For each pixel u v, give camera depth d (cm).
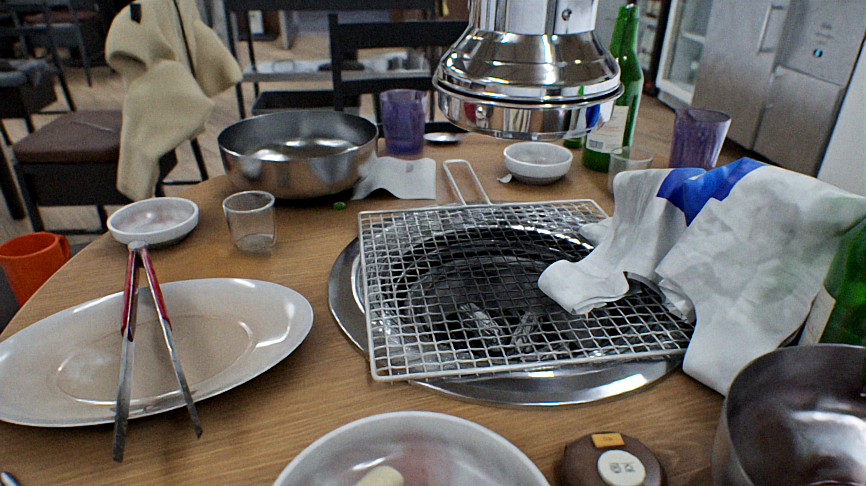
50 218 230.3
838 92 222.8
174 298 50.7
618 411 41.0
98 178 175.2
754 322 42.8
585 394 41.6
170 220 65.8
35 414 38.4
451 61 43.9
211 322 48.9
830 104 226.4
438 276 64.4
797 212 39.6
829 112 227.1
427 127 147.0
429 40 139.8
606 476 33.4
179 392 41.3
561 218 65.5
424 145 90.0
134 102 156.6
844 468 35.6
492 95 41.2
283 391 42.6
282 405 41.4
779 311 42.2
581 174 79.9
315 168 64.6
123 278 56.0
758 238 41.9
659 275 49.7
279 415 40.5
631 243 54.0
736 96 282.5
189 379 42.8
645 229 49.1
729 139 319.9
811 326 38.9
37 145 169.3
